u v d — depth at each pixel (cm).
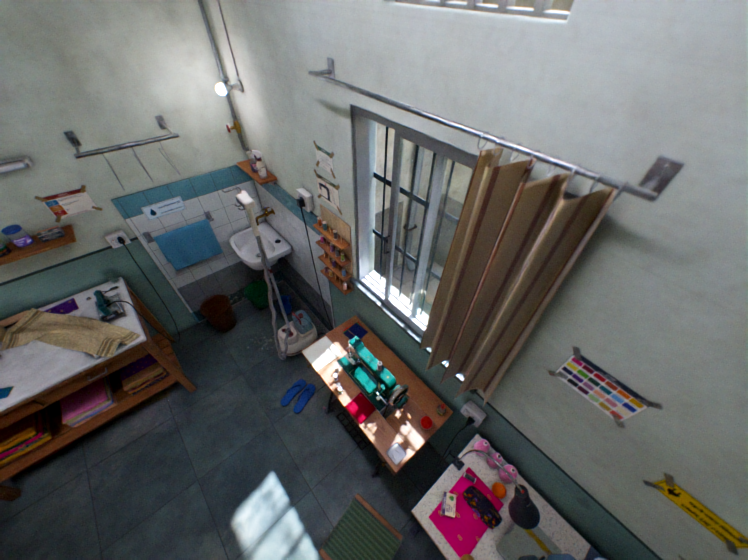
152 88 177.8
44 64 147.2
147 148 192.0
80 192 182.4
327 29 106.4
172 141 198.7
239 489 200.9
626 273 70.0
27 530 183.4
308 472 208.9
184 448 217.1
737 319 58.8
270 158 202.0
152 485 201.1
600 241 71.0
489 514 125.8
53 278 197.6
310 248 206.3
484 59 71.8
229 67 184.1
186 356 268.5
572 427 105.9
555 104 65.1
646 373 77.3
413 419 162.9
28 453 194.2
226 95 197.8
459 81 78.9
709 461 75.5
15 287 187.3
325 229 176.0
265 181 205.4
